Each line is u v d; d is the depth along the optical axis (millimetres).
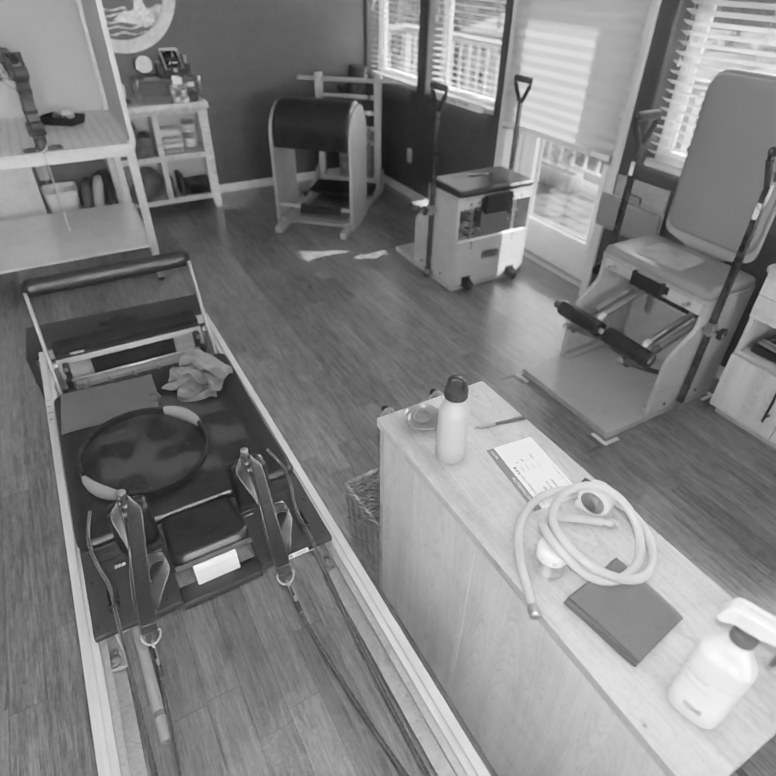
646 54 2807
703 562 2068
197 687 1686
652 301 2973
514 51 3526
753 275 2677
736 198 2434
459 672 1463
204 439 1793
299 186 5315
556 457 1347
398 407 2745
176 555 1347
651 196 3002
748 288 2483
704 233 2608
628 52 2884
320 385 2874
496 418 1457
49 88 3698
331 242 4298
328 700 1663
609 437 2586
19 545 2074
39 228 3822
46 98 3718
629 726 889
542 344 3215
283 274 3857
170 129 4409
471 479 1285
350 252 4160
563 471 1310
